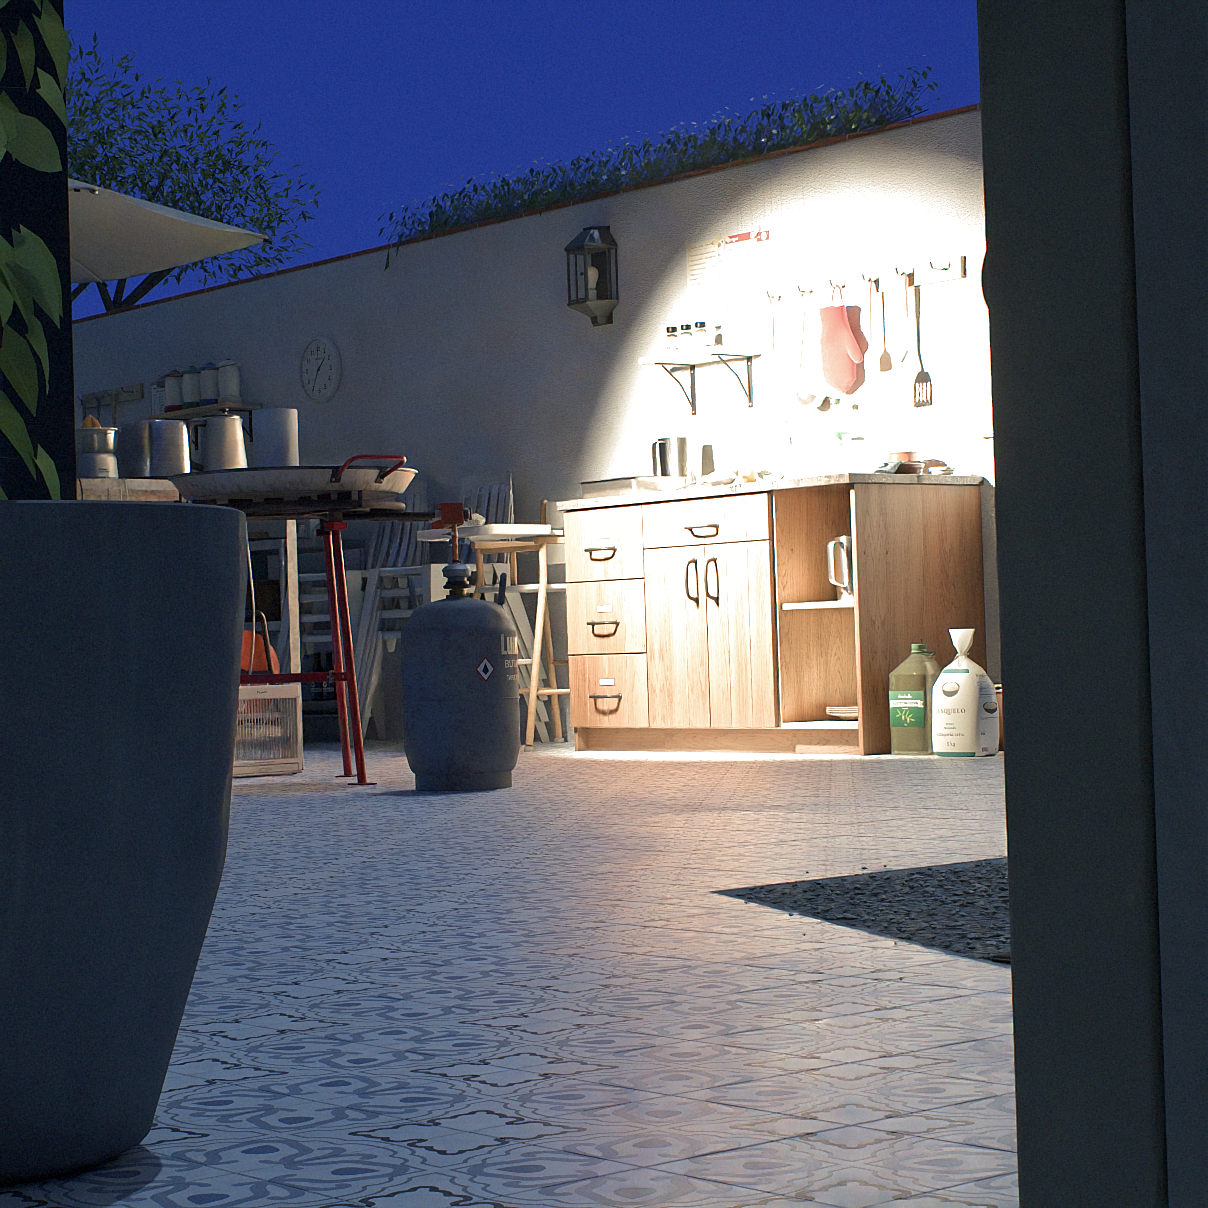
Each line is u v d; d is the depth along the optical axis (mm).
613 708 8742
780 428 8903
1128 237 512
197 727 1811
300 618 10300
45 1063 1753
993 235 538
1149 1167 511
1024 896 534
